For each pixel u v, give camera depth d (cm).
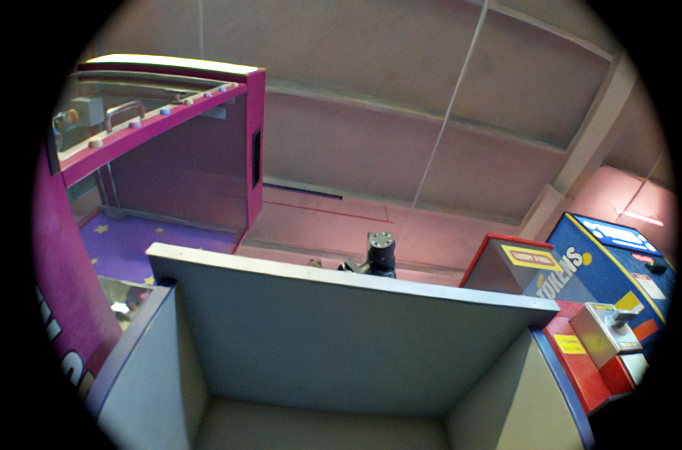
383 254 68.5
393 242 69.3
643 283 76.6
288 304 45.5
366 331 49.4
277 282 42.7
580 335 61.2
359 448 62.2
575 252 103.1
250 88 101.0
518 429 44.7
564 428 35.5
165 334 40.3
